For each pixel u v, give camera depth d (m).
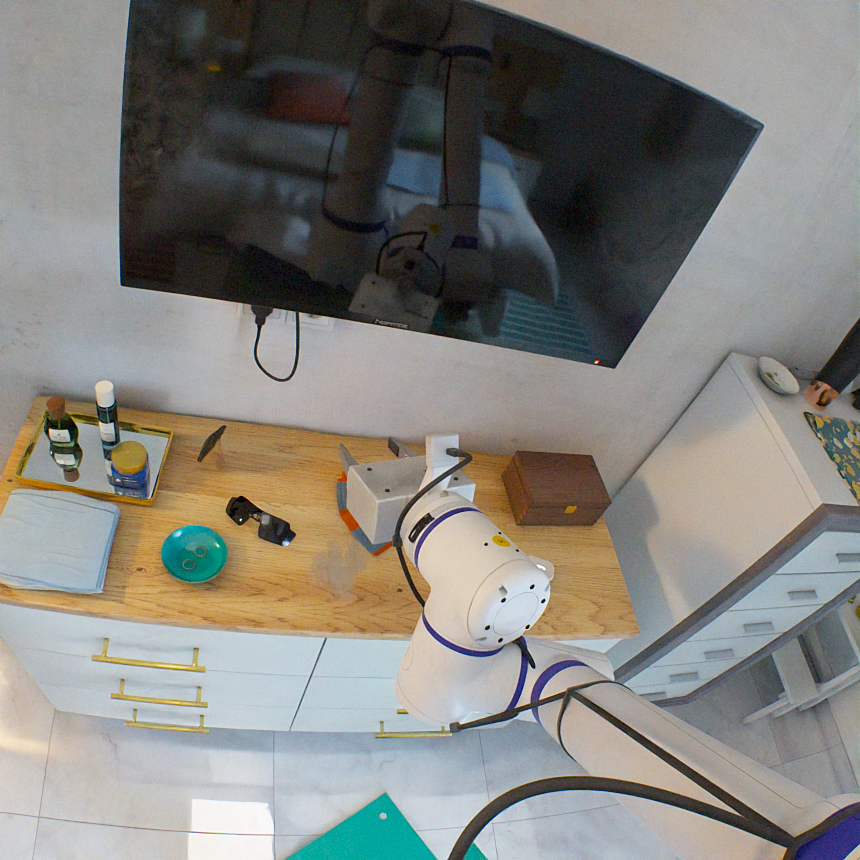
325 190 0.645
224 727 1.350
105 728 1.349
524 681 0.629
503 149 0.632
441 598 0.609
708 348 1.175
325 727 1.397
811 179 0.891
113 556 0.888
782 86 0.764
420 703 0.631
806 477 0.949
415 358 1.112
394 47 0.535
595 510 1.218
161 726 1.207
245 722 1.323
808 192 0.911
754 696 2.038
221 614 0.888
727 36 0.708
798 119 0.806
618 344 0.871
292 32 0.511
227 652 0.986
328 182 0.638
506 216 0.696
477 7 0.513
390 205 0.669
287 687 1.144
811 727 1.998
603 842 1.521
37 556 0.807
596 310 0.818
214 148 0.589
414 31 0.525
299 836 1.329
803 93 0.772
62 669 1.020
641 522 1.399
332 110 0.577
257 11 0.489
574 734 0.498
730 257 1.008
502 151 0.633
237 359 1.063
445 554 0.616
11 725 1.252
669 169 0.664
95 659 0.882
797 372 1.148
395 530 0.672
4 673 1.333
